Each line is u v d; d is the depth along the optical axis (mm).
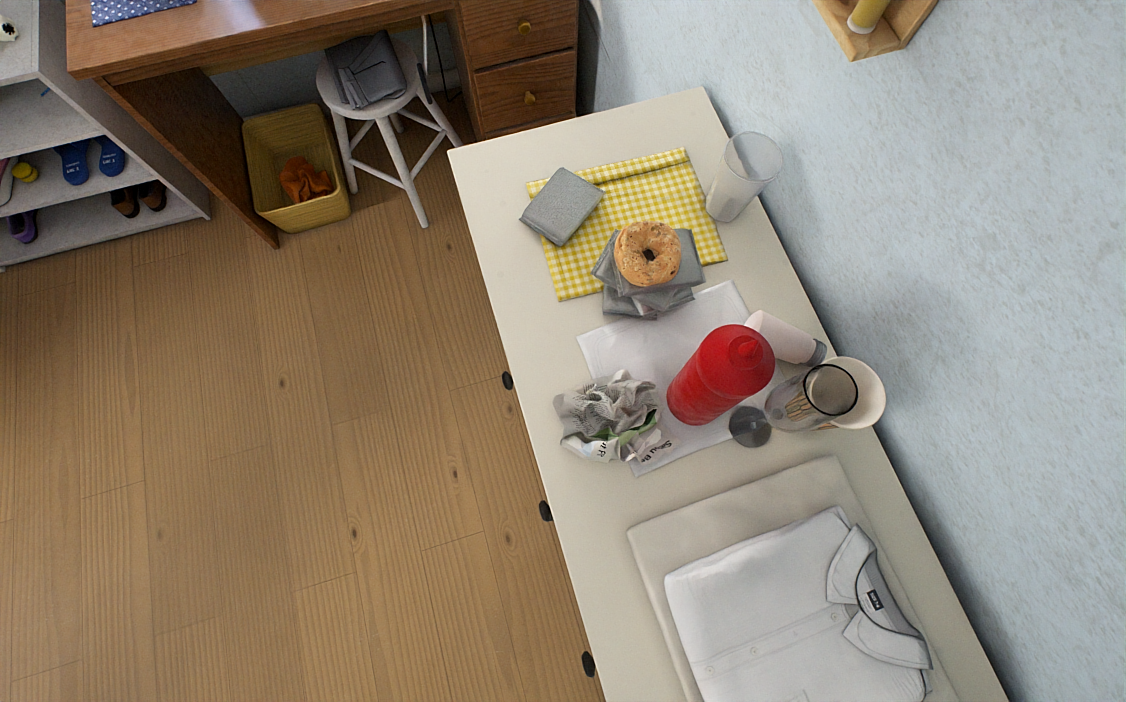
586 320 742
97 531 1475
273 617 1404
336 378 1612
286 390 1600
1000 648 608
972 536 601
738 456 682
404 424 1566
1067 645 520
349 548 1458
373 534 1469
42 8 1272
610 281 695
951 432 587
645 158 824
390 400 1589
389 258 1740
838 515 624
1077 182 396
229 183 1517
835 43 589
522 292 756
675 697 597
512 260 773
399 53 1433
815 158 677
